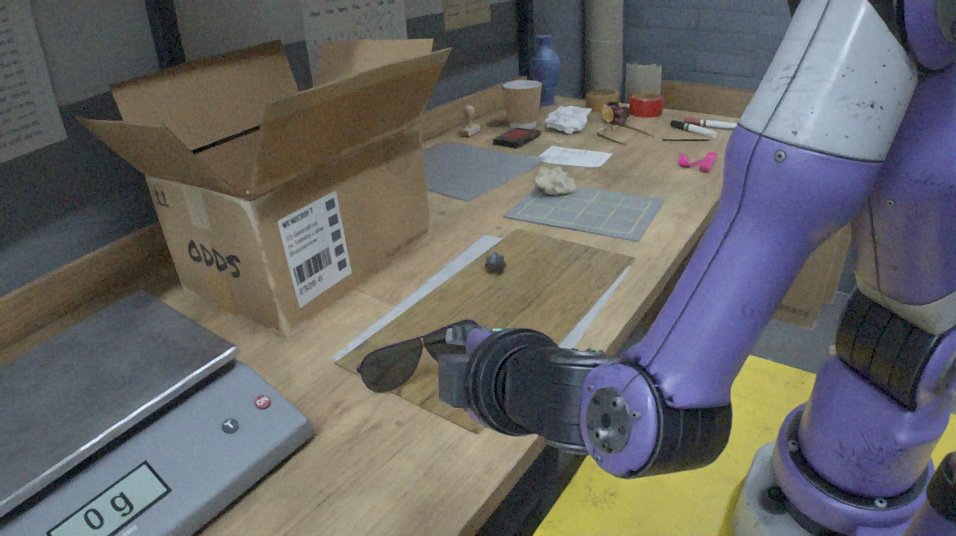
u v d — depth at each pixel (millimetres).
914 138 200
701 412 216
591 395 234
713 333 202
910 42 159
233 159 857
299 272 699
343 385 620
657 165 1162
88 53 745
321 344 689
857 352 312
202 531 451
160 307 620
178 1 841
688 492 465
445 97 1476
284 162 618
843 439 330
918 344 274
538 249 866
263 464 493
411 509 471
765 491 397
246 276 690
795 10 193
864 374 319
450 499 478
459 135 1433
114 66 785
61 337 574
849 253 2160
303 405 594
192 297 808
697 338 205
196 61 792
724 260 200
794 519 378
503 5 1583
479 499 477
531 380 311
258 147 560
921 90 185
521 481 629
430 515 464
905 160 206
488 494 482
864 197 181
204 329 576
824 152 173
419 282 806
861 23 164
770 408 542
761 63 2057
